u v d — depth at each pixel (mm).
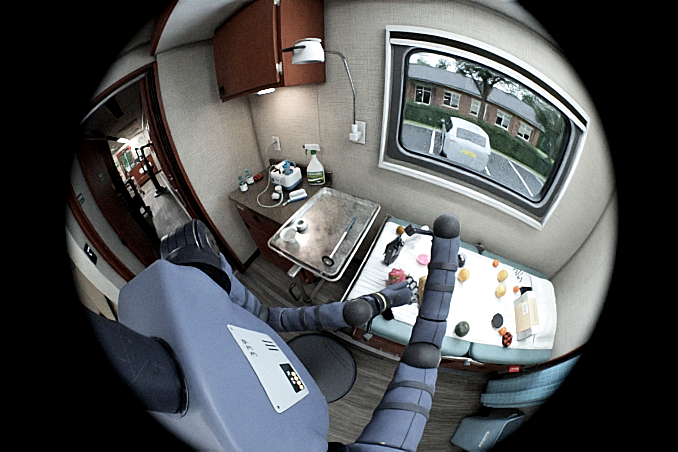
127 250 651
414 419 99
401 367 232
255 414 61
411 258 783
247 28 343
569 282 331
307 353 870
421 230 435
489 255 749
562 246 433
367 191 1071
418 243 824
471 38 269
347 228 743
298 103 875
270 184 1128
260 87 573
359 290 680
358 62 586
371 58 549
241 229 1428
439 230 350
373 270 747
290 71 511
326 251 683
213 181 1030
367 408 697
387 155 853
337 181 1138
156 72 282
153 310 76
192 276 153
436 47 368
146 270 105
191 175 846
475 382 652
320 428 102
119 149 2352
